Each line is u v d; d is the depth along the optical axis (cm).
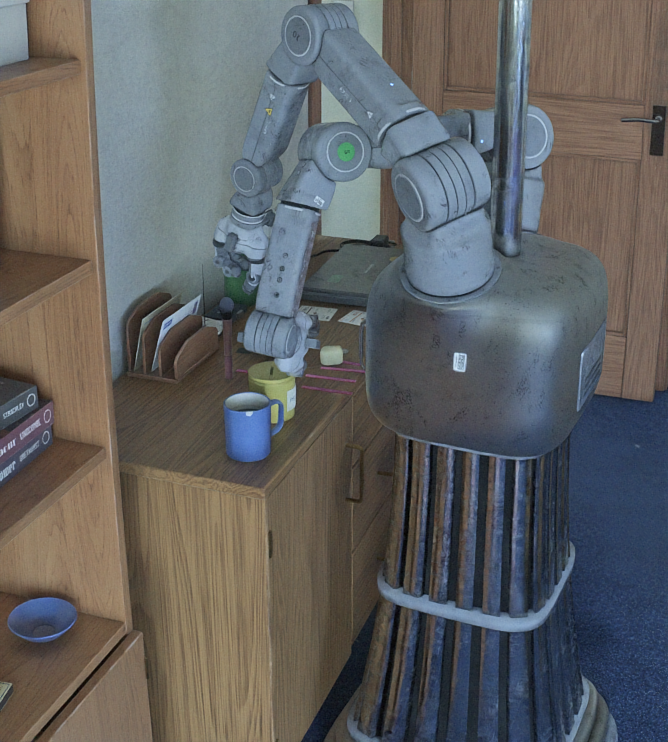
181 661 200.9
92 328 157.7
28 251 157.4
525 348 173.3
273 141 195.5
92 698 159.4
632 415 391.2
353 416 225.4
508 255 187.0
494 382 176.2
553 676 200.3
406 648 200.0
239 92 266.1
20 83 134.7
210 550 191.6
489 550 189.5
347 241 307.9
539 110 198.2
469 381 177.7
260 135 196.1
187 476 187.9
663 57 364.9
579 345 178.5
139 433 201.3
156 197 233.5
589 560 306.7
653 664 264.3
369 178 422.7
